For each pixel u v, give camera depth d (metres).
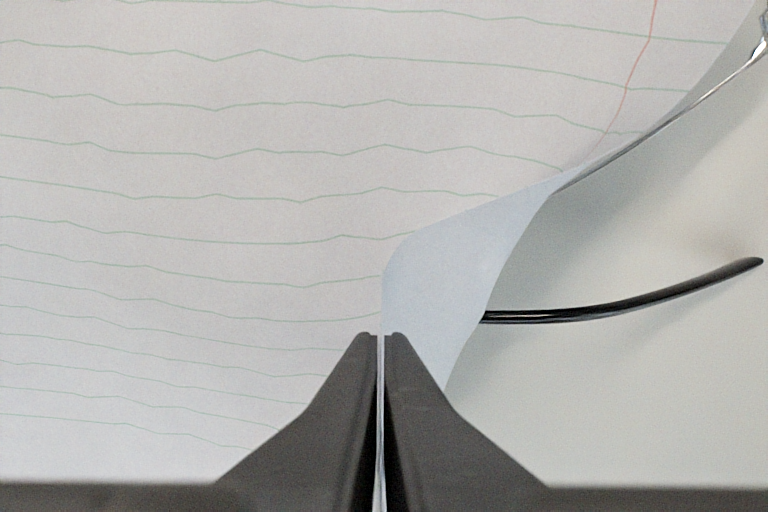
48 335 0.199
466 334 0.174
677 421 0.217
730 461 0.217
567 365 0.217
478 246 0.155
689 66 0.142
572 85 0.159
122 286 0.183
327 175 0.169
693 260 0.213
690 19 0.146
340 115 0.166
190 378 0.197
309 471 0.093
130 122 0.163
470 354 0.218
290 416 0.198
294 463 0.095
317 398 0.115
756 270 0.213
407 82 0.165
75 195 0.172
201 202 0.168
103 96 0.163
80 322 0.194
